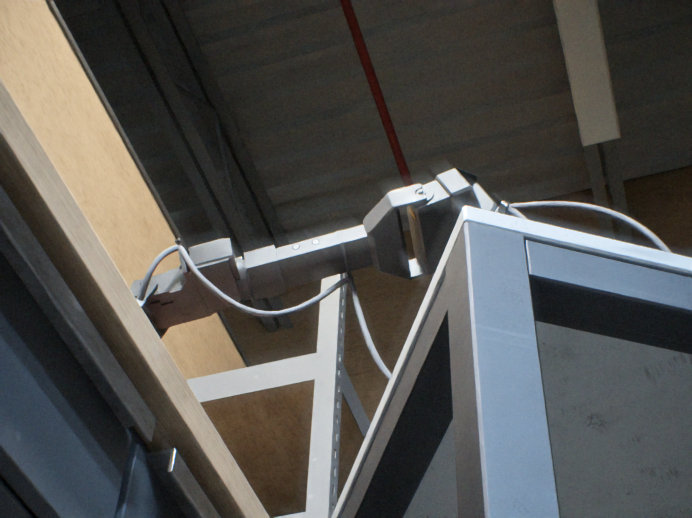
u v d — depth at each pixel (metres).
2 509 0.716
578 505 0.875
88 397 0.802
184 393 0.897
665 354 0.754
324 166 4.791
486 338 0.606
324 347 2.028
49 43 2.267
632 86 4.481
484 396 0.575
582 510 0.879
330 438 1.866
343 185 4.814
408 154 4.736
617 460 0.834
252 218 4.897
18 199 0.730
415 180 4.833
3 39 2.082
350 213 4.921
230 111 4.561
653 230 4.522
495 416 0.567
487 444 0.552
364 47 3.723
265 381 2.016
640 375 0.769
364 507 0.822
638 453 0.828
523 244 0.675
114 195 2.427
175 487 0.899
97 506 0.783
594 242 0.696
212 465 0.925
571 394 0.784
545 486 0.543
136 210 2.527
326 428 1.885
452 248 0.694
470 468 0.560
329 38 4.359
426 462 0.784
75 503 0.754
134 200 2.527
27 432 0.713
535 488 0.540
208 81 4.413
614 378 0.772
